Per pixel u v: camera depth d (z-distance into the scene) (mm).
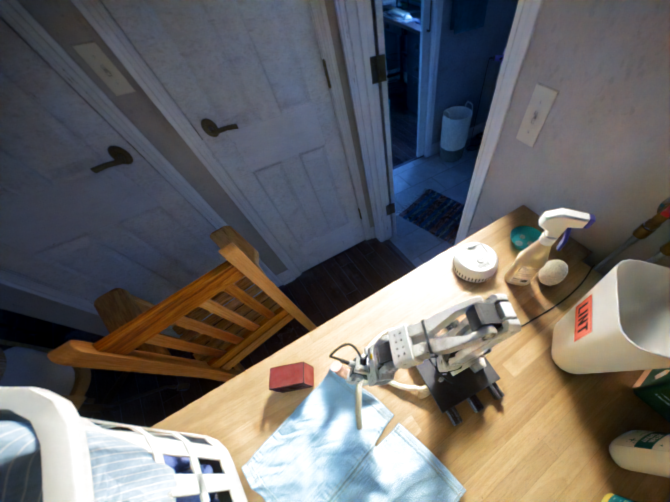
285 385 423
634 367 343
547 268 538
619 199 521
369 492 385
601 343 343
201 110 902
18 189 789
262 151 1114
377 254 1946
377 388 469
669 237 489
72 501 178
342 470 397
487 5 1760
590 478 397
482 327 225
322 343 515
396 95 3303
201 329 873
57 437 199
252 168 1141
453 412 431
